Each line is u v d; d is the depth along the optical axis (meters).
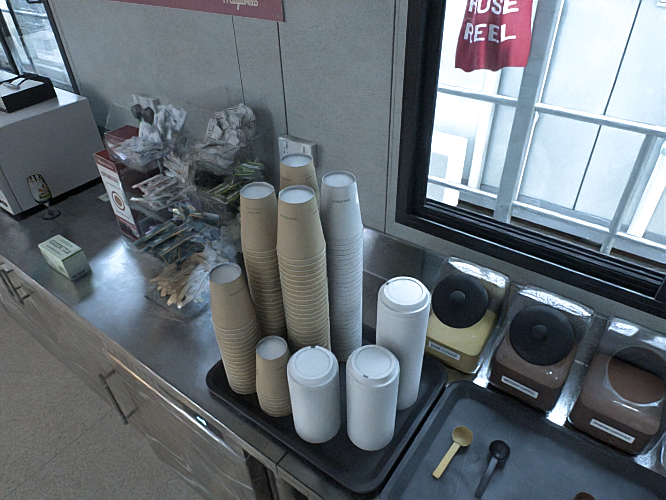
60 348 1.820
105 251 1.444
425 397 0.981
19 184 1.579
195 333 1.160
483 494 0.826
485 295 0.958
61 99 1.662
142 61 1.487
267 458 0.895
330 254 0.889
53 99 1.666
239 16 1.143
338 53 1.036
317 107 1.153
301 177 0.861
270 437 0.930
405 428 0.924
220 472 1.195
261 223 0.833
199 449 1.201
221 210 1.618
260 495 1.143
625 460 0.848
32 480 1.764
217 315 0.875
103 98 1.755
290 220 0.764
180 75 1.408
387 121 1.050
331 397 0.845
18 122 1.511
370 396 0.794
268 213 0.829
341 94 1.089
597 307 0.976
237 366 0.950
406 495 0.829
